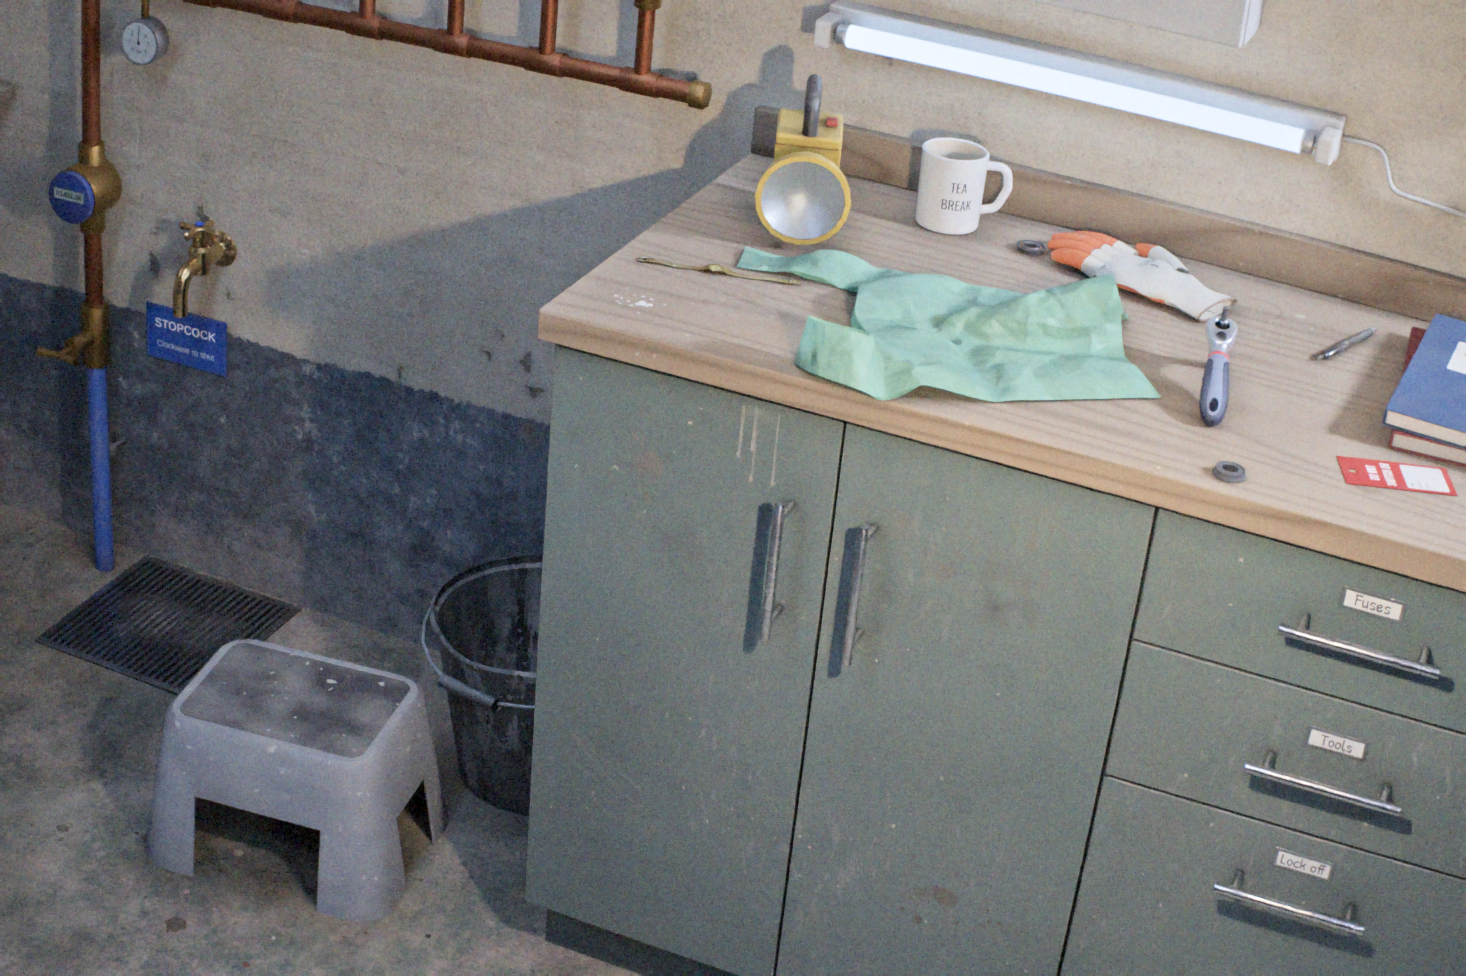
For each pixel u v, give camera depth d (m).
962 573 2.435
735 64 2.937
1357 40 2.605
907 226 2.784
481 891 3.039
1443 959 2.395
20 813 3.073
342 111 3.200
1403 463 2.346
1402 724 2.302
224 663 3.054
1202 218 2.754
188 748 2.933
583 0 2.983
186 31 3.249
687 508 2.538
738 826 2.694
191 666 3.428
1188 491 2.269
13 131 3.455
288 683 3.028
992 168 2.770
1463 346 2.535
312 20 3.057
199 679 3.016
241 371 3.465
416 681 3.459
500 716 3.089
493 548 3.413
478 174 3.156
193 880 2.993
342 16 3.040
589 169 3.085
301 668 3.062
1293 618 2.304
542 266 3.177
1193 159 2.750
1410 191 2.655
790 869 2.691
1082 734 2.459
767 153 2.949
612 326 2.459
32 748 3.207
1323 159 2.599
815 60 2.892
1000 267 2.699
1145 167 2.779
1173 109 2.652
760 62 2.922
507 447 3.327
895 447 2.405
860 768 2.591
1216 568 2.316
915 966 2.679
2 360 3.661
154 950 2.860
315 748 2.907
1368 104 2.632
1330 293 2.728
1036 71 2.704
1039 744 2.485
